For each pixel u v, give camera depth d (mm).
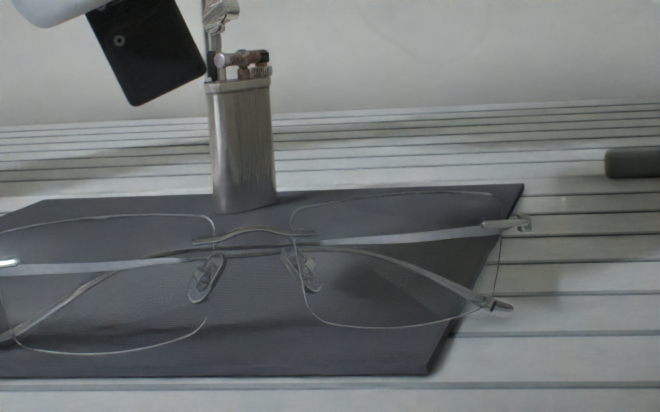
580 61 1073
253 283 455
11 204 693
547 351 365
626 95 1070
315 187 686
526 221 387
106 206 644
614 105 996
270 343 377
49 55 1153
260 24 1116
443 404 325
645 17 1060
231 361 362
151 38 348
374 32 1100
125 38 347
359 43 1103
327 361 356
